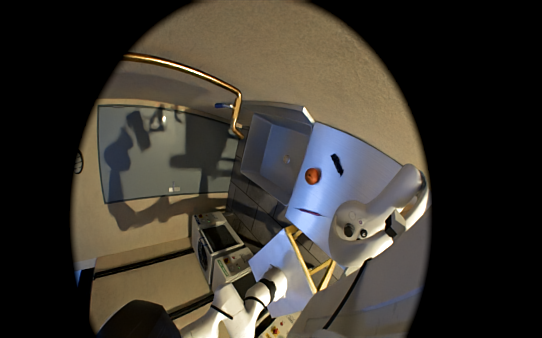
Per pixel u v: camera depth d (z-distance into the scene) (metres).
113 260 1.201
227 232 1.840
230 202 2.405
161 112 1.114
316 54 0.134
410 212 0.070
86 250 0.892
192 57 0.238
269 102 0.476
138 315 0.067
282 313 0.719
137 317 0.065
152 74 0.329
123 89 0.455
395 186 0.092
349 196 0.395
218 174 2.105
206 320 0.427
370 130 0.237
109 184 0.973
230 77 0.350
